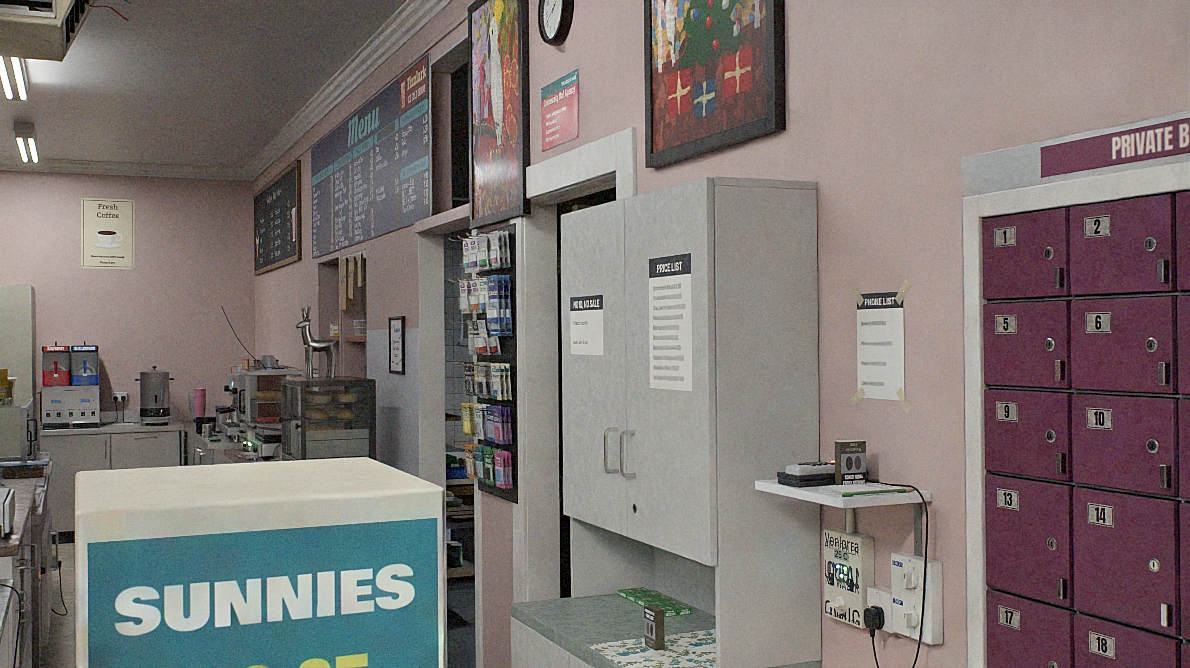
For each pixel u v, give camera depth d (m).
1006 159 2.002
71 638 6.362
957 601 2.139
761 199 2.476
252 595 0.554
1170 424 1.709
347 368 7.043
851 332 2.426
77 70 6.604
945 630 2.169
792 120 2.620
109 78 6.813
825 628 2.518
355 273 6.689
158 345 10.188
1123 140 1.778
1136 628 1.936
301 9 5.424
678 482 2.547
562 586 4.477
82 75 6.729
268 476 0.644
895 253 2.294
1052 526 1.918
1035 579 1.952
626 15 3.402
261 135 8.766
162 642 0.538
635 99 3.352
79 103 7.521
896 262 2.291
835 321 2.477
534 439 4.189
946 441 2.163
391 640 0.580
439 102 5.386
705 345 2.434
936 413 2.188
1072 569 1.889
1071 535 1.889
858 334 2.400
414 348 5.543
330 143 7.300
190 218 10.300
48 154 9.562
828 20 2.492
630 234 2.759
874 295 2.352
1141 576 1.758
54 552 8.958
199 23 5.647
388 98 5.945
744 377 2.456
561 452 4.480
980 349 2.062
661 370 2.617
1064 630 1.896
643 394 2.702
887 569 2.324
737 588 2.446
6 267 9.725
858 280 2.403
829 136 2.492
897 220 2.288
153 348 10.171
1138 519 1.762
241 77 6.819
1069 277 1.892
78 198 9.945
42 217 9.834
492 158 4.432
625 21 3.409
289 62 6.461
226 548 0.549
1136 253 1.762
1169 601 1.713
